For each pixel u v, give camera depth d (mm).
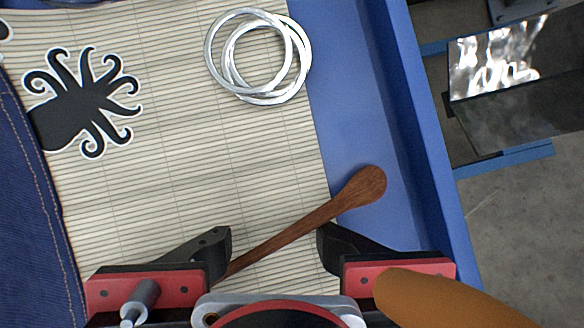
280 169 199
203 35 198
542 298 1121
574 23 640
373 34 204
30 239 187
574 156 1141
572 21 638
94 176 192
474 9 1136
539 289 1122
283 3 202
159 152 195
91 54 194
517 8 1131
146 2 197
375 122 206
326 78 205
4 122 187
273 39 201
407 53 178
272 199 198
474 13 1135
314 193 200
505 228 1122
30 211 187
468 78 646
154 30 197
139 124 195
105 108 193
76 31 194
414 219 206
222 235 172
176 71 197
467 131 633
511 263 1119
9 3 196
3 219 186
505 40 631
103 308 113
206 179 196
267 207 198
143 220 193
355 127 206
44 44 193
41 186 188
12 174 187
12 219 187
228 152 197
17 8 196
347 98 206
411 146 194
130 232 193
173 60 197
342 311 95
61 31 194
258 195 198
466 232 177
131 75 195
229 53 191
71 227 191
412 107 181
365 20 206
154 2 197
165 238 194
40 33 193
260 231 197
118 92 195
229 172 197
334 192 204
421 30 1123
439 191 177
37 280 186
